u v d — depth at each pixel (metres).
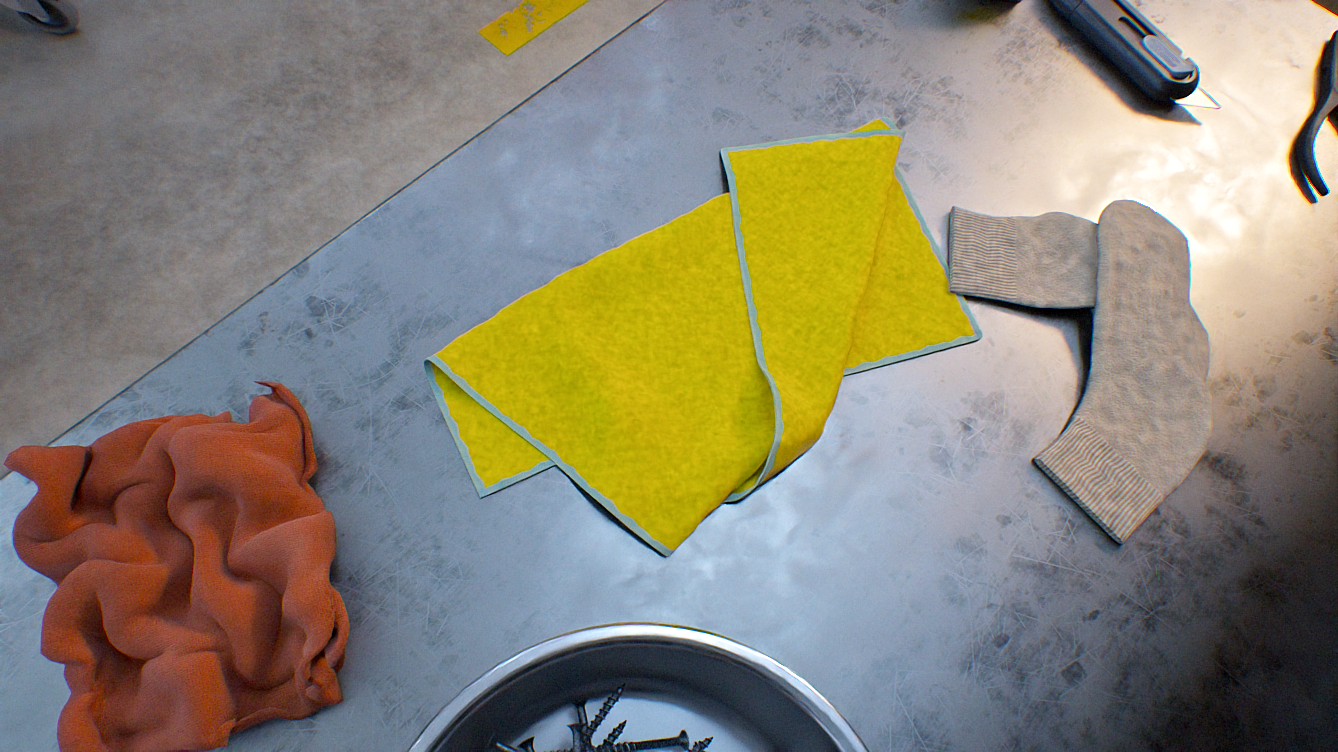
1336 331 0.527
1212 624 0.446
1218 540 0.465
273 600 0.382
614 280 0.482
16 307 1.354
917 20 0.594
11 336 1.335
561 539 0.430
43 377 1.315
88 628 0.367
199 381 0.443
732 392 0.467
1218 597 0.452
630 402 0.451
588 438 0.445
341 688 0.393
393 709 0.392
